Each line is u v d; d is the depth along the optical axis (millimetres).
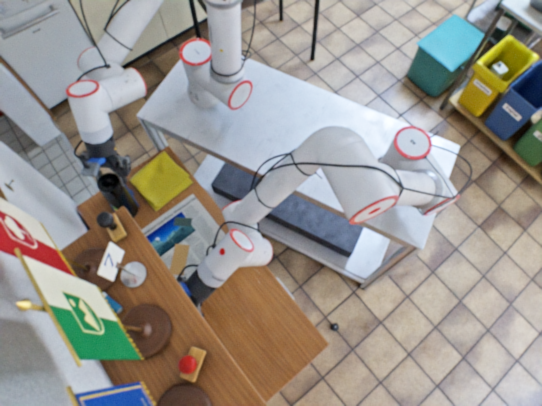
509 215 2229
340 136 822
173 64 2647
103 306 533
